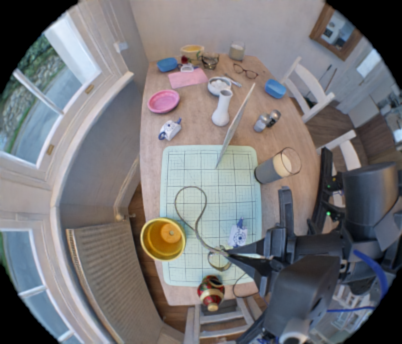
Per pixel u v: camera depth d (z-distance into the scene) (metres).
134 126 0.773
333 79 0.831
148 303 0.692
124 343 0.207
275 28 0.459
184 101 0.438
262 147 0.399
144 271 0.957
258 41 0.652
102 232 0.569
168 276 0.312
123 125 0.668
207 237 0.340
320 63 0.678
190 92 0.449
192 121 0.417
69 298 0.193
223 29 0.560
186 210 0.355
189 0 0.266
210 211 0.355
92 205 0.644
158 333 0.530
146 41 0.573
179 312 0.857
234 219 0.350
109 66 0.339
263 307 0.848
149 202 0.362
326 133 1.297
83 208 0.555
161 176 0.375
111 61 0.328
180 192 0.365
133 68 0.511
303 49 0.591
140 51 0.576
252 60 0.529
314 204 0.359
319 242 0.077
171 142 0.400
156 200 0.363
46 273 0.163
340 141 0.355
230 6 0.322
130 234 0.868
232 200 0.361
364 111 0.972
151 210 0.357
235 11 0.366
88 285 0.302
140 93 0.656
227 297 0.297
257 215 0.352
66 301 0.165
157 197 0.365
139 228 1.048
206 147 0.394
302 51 0.622
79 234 0.390
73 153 0.361
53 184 0.326
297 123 0.428
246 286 0.306
